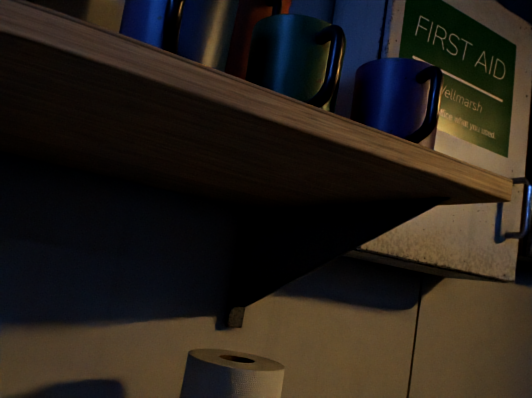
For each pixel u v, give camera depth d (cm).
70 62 27.1
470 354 99.5
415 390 91.8
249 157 42.2
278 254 66.8
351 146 34.8
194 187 62.9
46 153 55.8
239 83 30.7
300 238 63.2
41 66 28.4
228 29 37.4
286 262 64.8
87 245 64.7
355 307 85.8
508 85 85.2
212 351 61.3
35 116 40.0
